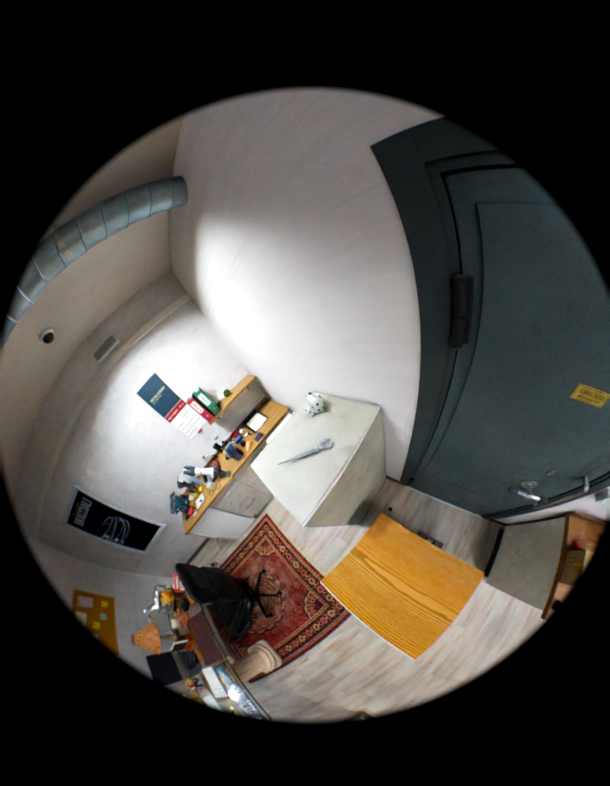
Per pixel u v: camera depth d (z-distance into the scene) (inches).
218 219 11.29
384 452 39.03
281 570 44.68
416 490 48.91
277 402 76.52
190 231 14.46
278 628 22.75
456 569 12.08
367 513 52.08
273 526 62.63
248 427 70.20
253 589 39.00
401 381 19.62
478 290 6.02
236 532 59.29
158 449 44.89
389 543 23.23
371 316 15.26
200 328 48.90
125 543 25.81
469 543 24.24
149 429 41.40
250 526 66.44
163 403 44.68
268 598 34.83
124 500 31.09
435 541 19.75
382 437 32.51
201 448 60.11
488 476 17.00
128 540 27.71
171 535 47.75
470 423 14.92
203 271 24.65
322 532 53.35
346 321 18.01
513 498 13.30
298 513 19.04
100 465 24.18
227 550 58.10
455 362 12.14
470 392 12.53
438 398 16.62
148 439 41.31
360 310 15.51
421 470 34.77
